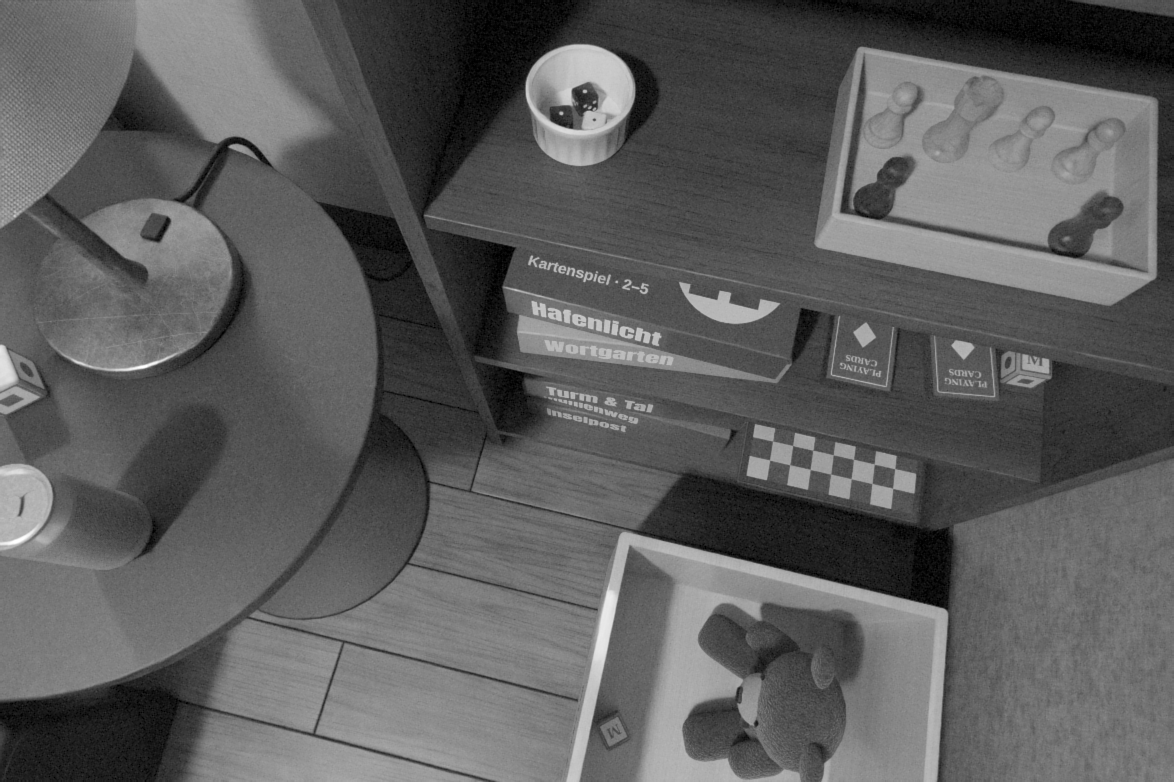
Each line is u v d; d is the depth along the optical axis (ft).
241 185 2.049
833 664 2.505
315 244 1.993
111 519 1.574
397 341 3.852
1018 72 1.859
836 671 3.253
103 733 2.790
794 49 1.880
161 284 1.870
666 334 2.250
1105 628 2.185
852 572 3.498
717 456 3.372
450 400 3.753
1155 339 1.637
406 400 3.751
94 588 1.713
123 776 2.959
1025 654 2.535
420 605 3.440
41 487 1.429
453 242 2.037
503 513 3.575
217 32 2.711
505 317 2.614
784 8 1.920
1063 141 1.777
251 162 2.072
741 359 2.274
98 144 2.086
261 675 3.344
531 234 1.712
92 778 2.768
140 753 3.051
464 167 1.767
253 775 3.219
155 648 1.673
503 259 2.686
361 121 1.404
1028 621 2.558
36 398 1.834
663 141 1.793
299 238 1.999
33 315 1.924
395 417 3.723
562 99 1.810
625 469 3.646
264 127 3.217
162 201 1.962
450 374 3.797
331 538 3.475
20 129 1.027
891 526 3.566
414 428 3.705
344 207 3.722
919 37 1.893
